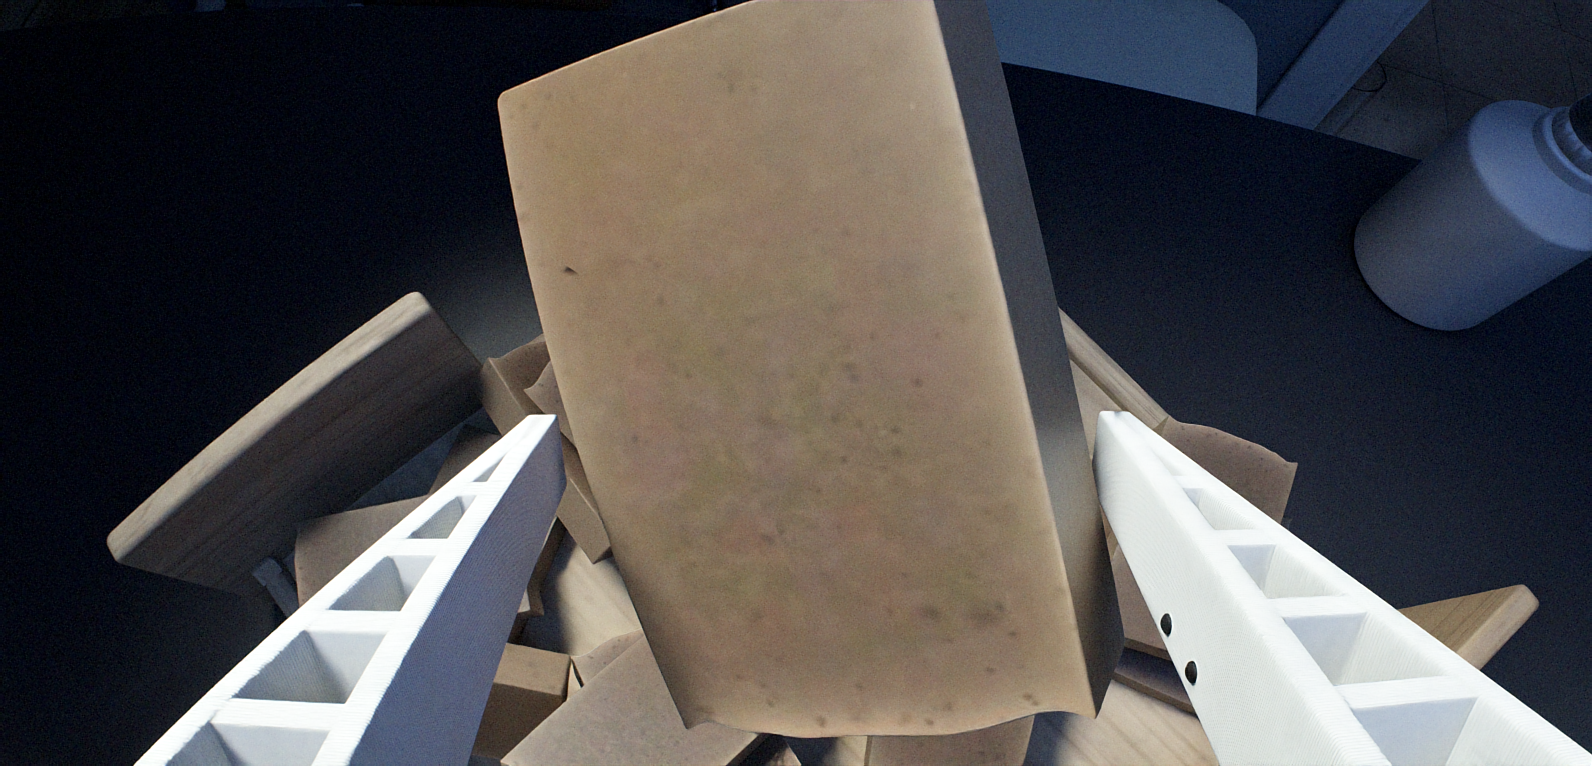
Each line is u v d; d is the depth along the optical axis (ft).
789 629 0.419
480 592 0.305
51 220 1.378
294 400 1.003
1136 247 1.829
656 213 0.368
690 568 0.419
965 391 0.368
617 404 0.400
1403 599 1.782
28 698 1.205
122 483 1.341
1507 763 0.255
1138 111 1.904
